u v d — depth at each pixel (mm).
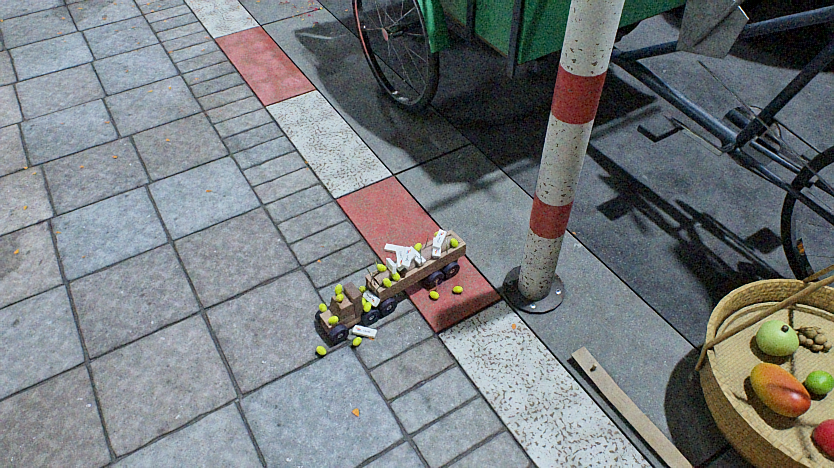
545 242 1456
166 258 1758
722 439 1363
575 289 1661
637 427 1369
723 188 1937
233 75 2429
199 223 1854
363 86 2360
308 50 2552
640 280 1681
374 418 1410
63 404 1440
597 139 2117
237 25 2707
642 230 1813
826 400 1271
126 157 2079
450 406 1428
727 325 1396
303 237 1813
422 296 1649
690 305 1620
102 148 2114
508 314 1604
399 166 2026
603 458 1335
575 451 1346
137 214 1885
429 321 1592
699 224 1828
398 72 2428
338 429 1392
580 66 1107
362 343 1551
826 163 1426
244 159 2065
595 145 2094
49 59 2526
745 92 2308
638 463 1326
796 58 2472
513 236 1800
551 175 1309
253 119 2222
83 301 1653
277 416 1415
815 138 2110
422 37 2619
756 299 1426
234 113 2250
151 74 2439
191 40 2625
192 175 2009
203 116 2238
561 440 1364
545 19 1609
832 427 1173
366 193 1936
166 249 1782
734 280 1678
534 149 2082
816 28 2513
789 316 1420
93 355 1534
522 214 1864
